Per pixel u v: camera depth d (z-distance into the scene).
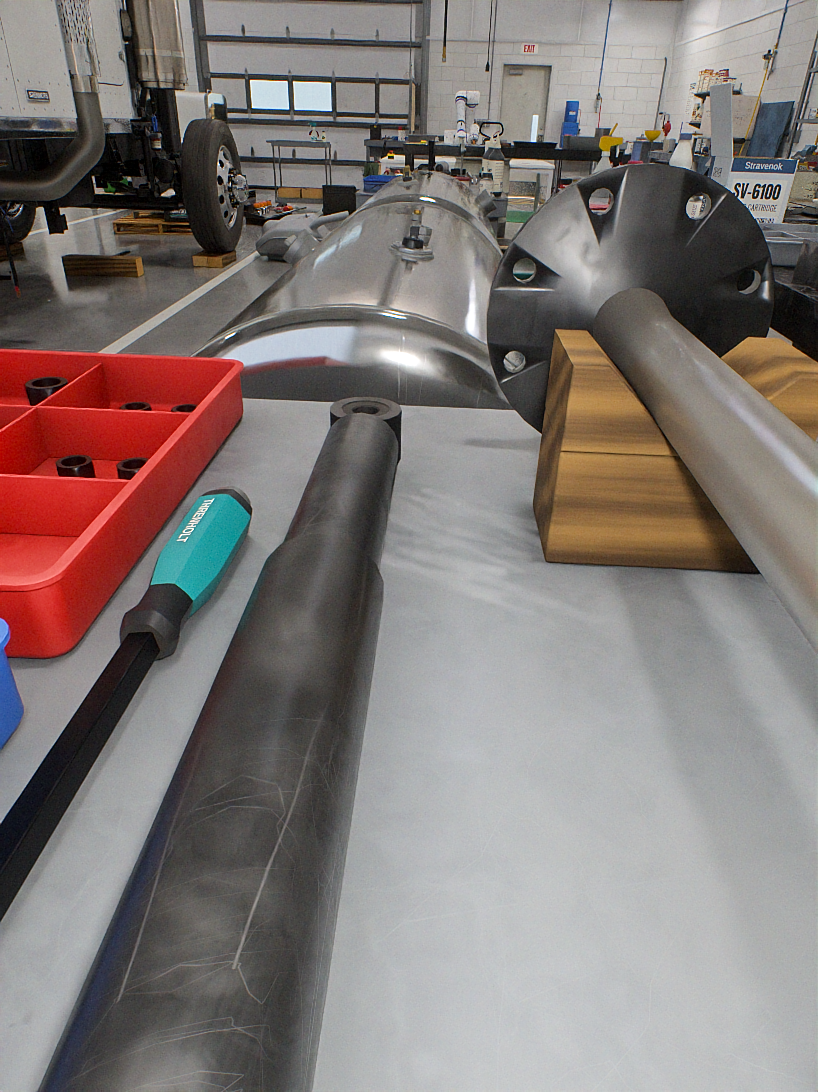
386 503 0.426
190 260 6.552
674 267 0.511
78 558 0.342
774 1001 0.221
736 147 9.247
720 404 0.322
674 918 0.244
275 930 0.181
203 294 5.312
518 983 0.224
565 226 0.506
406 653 0.362
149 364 0.624
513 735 0.315
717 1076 0.203
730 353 0.443
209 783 0.214
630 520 0.422
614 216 0.502
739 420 0.303
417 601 0.401
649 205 0.497
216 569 0.384
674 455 0.400
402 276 1.005
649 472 0.406
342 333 0.810
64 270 5.766
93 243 7.234
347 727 0.254
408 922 0.240
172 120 6.527
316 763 0.229
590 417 0.391
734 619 0.396
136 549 0.419
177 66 4.827
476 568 0.433
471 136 7.730
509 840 0.269
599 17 11.934
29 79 3.128
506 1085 0.200
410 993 0.220
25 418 0.512
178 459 0.480
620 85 12.407
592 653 0.366
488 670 0.352
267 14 12.069
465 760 0.302
